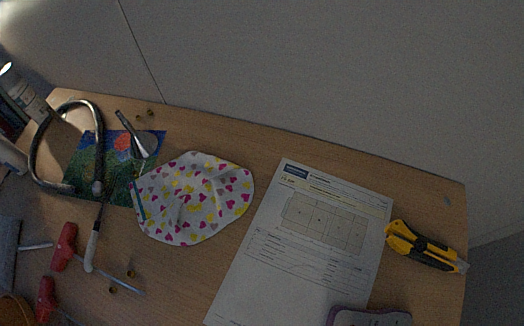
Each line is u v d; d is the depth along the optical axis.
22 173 0.376
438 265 0.274
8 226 0.309
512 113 0.191
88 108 0.469
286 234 0.327
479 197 0.372
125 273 0.296
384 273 0.293
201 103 0.425
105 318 0.258
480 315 0.445
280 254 0.313
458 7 0.136
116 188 0.363
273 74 0.311
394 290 0.280
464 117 0.242
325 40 0.237
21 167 0.365
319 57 0.262
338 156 0.389
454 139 0.283
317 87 0.307
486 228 0.471
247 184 0.363
